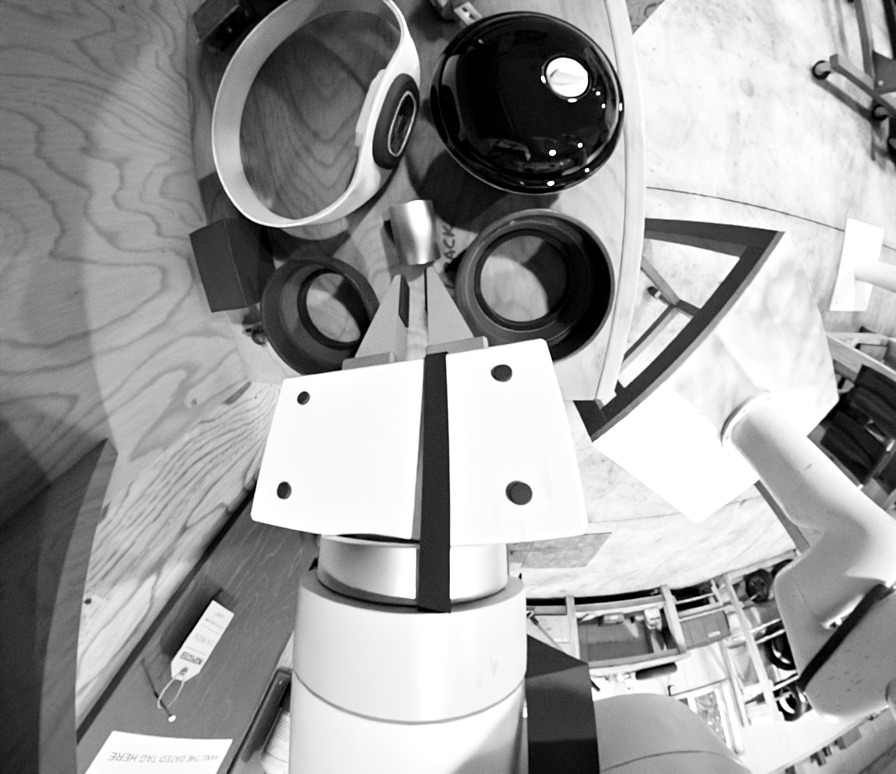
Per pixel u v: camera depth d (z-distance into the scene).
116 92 0.121
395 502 0.070
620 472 1.304
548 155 0.116
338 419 0.093
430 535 0.058
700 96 0.534
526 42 0.088
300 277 0.228
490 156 0.128
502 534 0.057
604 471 1.326
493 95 0.106
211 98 0.187
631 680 1.250
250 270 0.214
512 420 0.073
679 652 1.081
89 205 0.130
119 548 0.143
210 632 0.180
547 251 0.187
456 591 0.053
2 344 0.079
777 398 0.232
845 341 0.438
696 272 0.821
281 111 0.184
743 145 0.538
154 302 0.200
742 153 0.554
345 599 0.053
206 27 0.132
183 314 0.232
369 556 0.059
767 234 0.189
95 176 0.129
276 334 0.231
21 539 0.057
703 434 0.295
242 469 0.314
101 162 0.131
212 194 0.230
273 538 0.338
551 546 1.714
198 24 0.130
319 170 0.201
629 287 0.179
